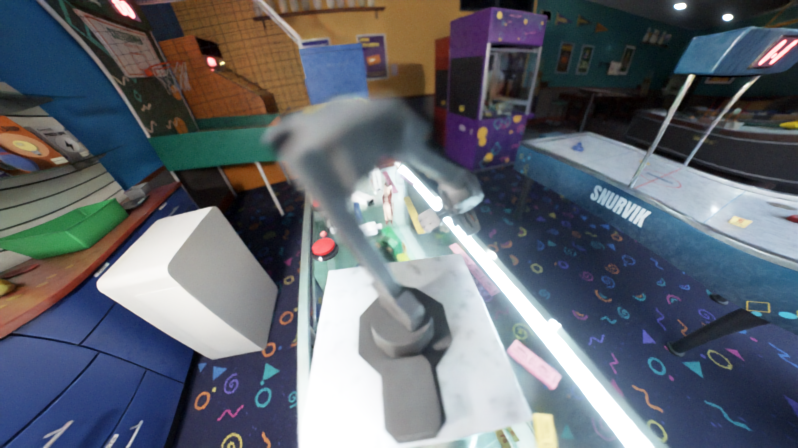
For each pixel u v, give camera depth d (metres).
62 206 0.879
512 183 2.771
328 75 1.431
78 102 1.055
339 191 0.155
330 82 1.463
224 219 1.147
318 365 0.394
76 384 0.577
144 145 1.536
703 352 0.970
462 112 2.783
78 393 0.576
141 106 1.490
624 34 4.547
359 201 0.881
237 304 1.097
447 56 3.010
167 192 1.248
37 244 0.708
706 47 0.630
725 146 2.266
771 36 0.624
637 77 5.645
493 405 0.324
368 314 0.471
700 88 5.471
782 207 0.868
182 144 1.703
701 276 0.805
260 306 1.318
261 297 1.357
